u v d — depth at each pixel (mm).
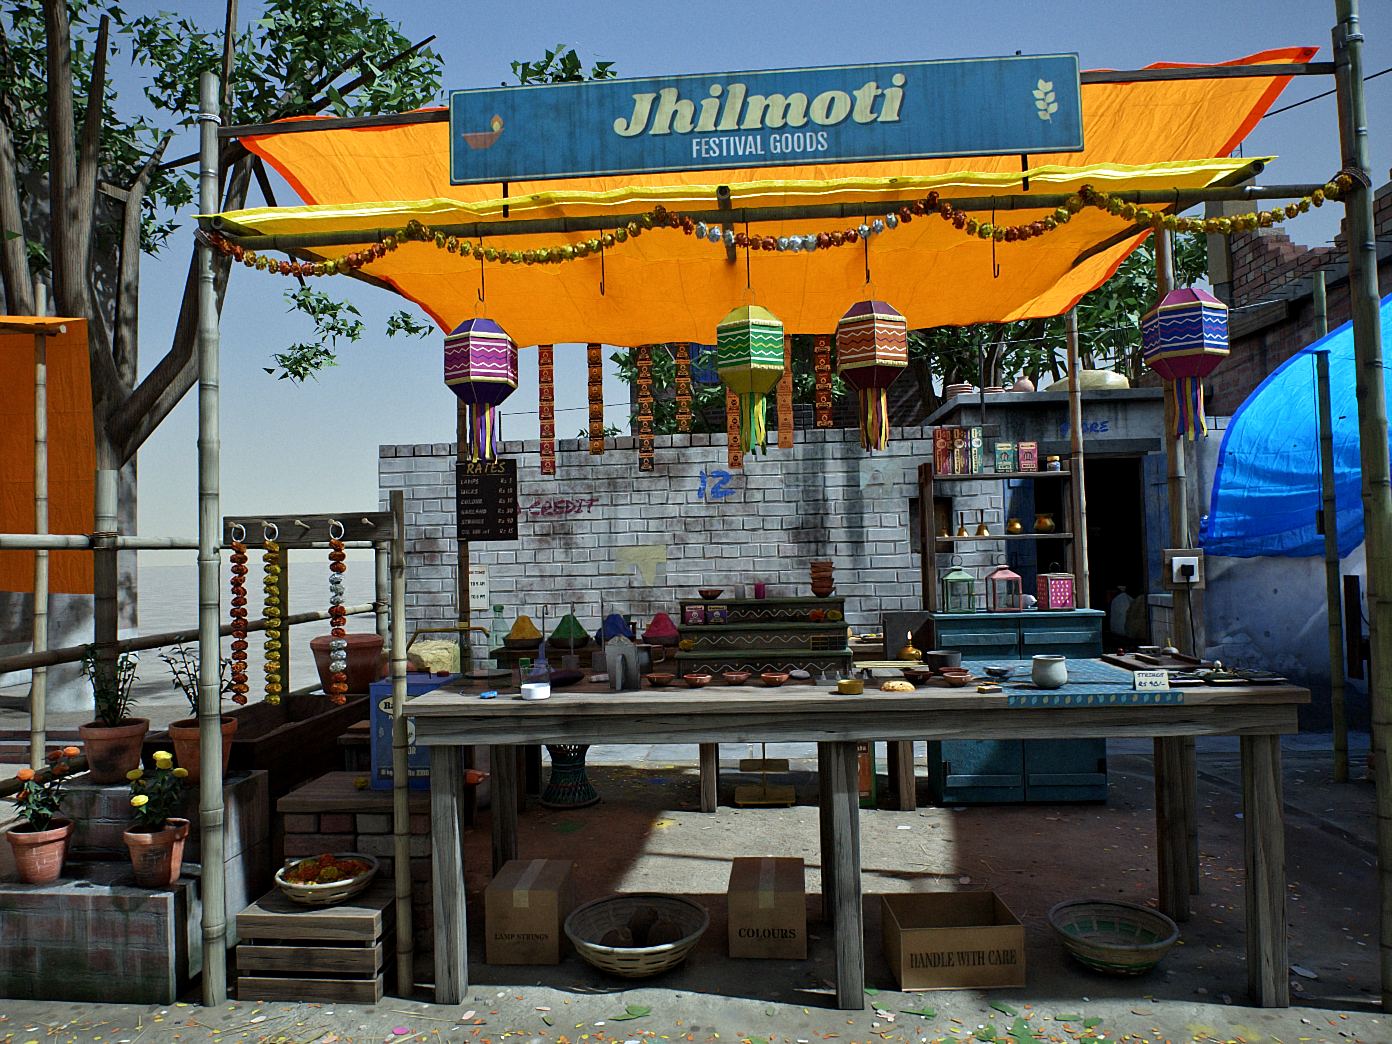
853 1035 2240
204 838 2461
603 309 3807
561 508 5935
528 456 5962
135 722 3009
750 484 5845
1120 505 10924
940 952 2461
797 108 2433
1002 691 2390
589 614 5893
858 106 2421
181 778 2650
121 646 3522
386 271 3489
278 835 3465
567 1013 2386
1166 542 8696
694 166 2448
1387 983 2236
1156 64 2424
